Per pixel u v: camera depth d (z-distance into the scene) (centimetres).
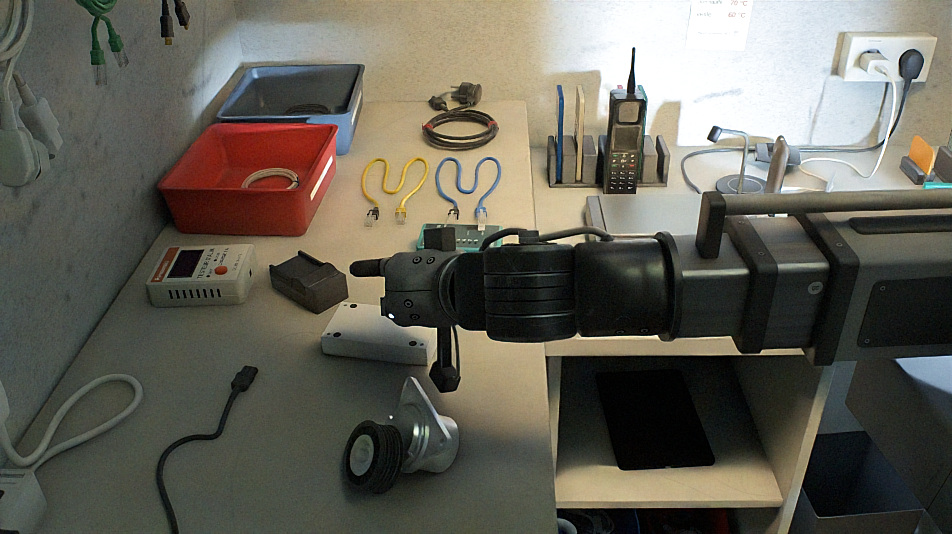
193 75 124.0
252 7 143.1
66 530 68.0
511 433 77.2
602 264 59.0
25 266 79.3
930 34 143.1
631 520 158.4
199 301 95.2
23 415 78.7
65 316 86.8
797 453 122.3
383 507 69.9
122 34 100.1
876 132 153.3
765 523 137.1
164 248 106.9
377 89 150.9
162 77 112.4
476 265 63.9
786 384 127.3
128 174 102.0
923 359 71.4
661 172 140.3
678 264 58.3
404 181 122.1
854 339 59.9
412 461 69.0
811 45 144.7
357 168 126.1
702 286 58.7
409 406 71.3
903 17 141.6
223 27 137.5
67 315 87.2
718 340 105.4
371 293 97.3
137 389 82.1
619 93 125.3
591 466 135.4
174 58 116.6
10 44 66.8
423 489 71.5
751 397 145.3
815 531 148.3
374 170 125.4
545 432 77.2
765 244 59.8
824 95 149.7
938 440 65.7
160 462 73.9
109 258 96.9
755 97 150.2
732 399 148.5
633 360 158.4
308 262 98.5
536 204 136.4
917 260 56.5
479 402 80.9
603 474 133.8
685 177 142.6
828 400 185.5
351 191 119.6
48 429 76.3
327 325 92.1
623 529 165.8
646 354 106.9
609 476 133.4
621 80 149.0
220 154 124.2
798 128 153.3
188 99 122.0
